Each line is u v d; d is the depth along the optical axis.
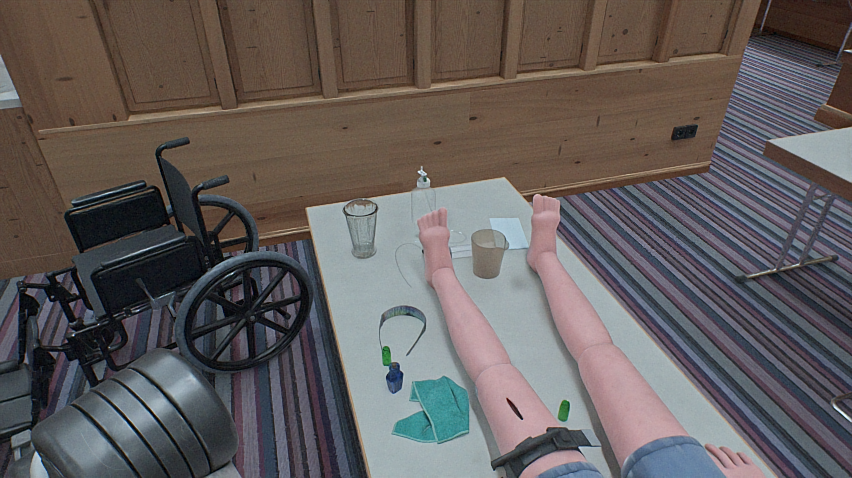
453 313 1.296
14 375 2.077
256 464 1.892
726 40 3.200
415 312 1.411
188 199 2.040
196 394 0.391
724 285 2.680
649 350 1.318
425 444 1.108
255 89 2.587
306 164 2.811
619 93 3.136
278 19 2.452
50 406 2.103
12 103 2.355
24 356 2.109
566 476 0.882
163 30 2.344
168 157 2.588
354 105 2.716
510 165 3.186
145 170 2.589
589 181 3.415
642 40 3.053
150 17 2.304
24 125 2.415
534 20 2.806
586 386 1.159
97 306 1.863
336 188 2.936
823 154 2.203
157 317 2.517
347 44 2.599
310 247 2.974
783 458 1.897
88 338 2.248
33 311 2.064
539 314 1.427
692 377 2.200
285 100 2.647
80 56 2.261
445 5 2.634
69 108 2.353
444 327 1.389
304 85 2.644
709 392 2.136
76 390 2.166
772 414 2.049
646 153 3.439
